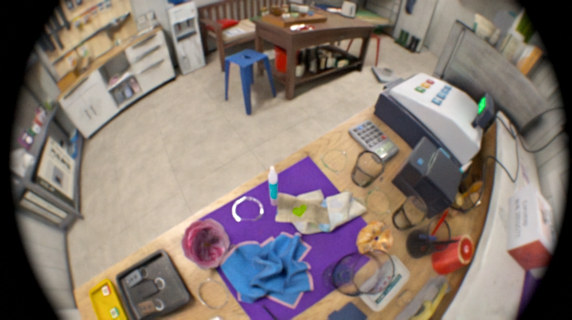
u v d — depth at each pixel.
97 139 1.485
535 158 0.281
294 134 1.569
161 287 0.307
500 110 0.445
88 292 0.227
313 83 1.975
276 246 0.384
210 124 1.603
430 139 0.478
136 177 1.275
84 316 0.177
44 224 0.576
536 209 0.111
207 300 0.314
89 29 0.864
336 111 1.746
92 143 1.450
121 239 0.972
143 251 0.351
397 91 0.521
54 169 0.757
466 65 0.513
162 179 1.289
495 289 0.114
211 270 0.356
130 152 1.408
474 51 0.437
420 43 2.886
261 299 0.326
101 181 1.207
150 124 1.602
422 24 2.547
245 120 1.636
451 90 0.522
